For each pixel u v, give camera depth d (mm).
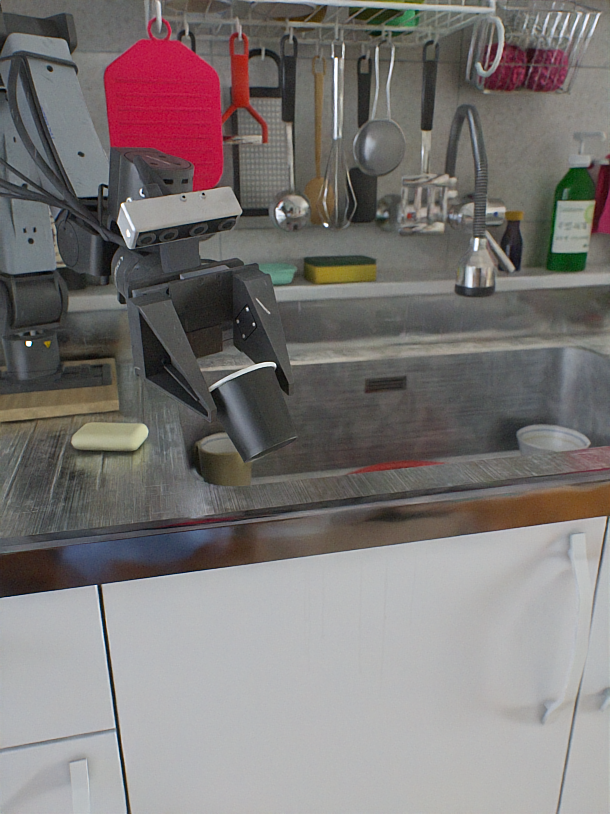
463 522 585
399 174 1097
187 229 496
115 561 519
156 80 710
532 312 1126
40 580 509
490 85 1013
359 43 975
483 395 1093
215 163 752
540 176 1155
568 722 728
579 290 1133
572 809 781
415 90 1058
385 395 1051
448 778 713
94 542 509
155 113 721
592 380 1058
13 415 761
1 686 549
